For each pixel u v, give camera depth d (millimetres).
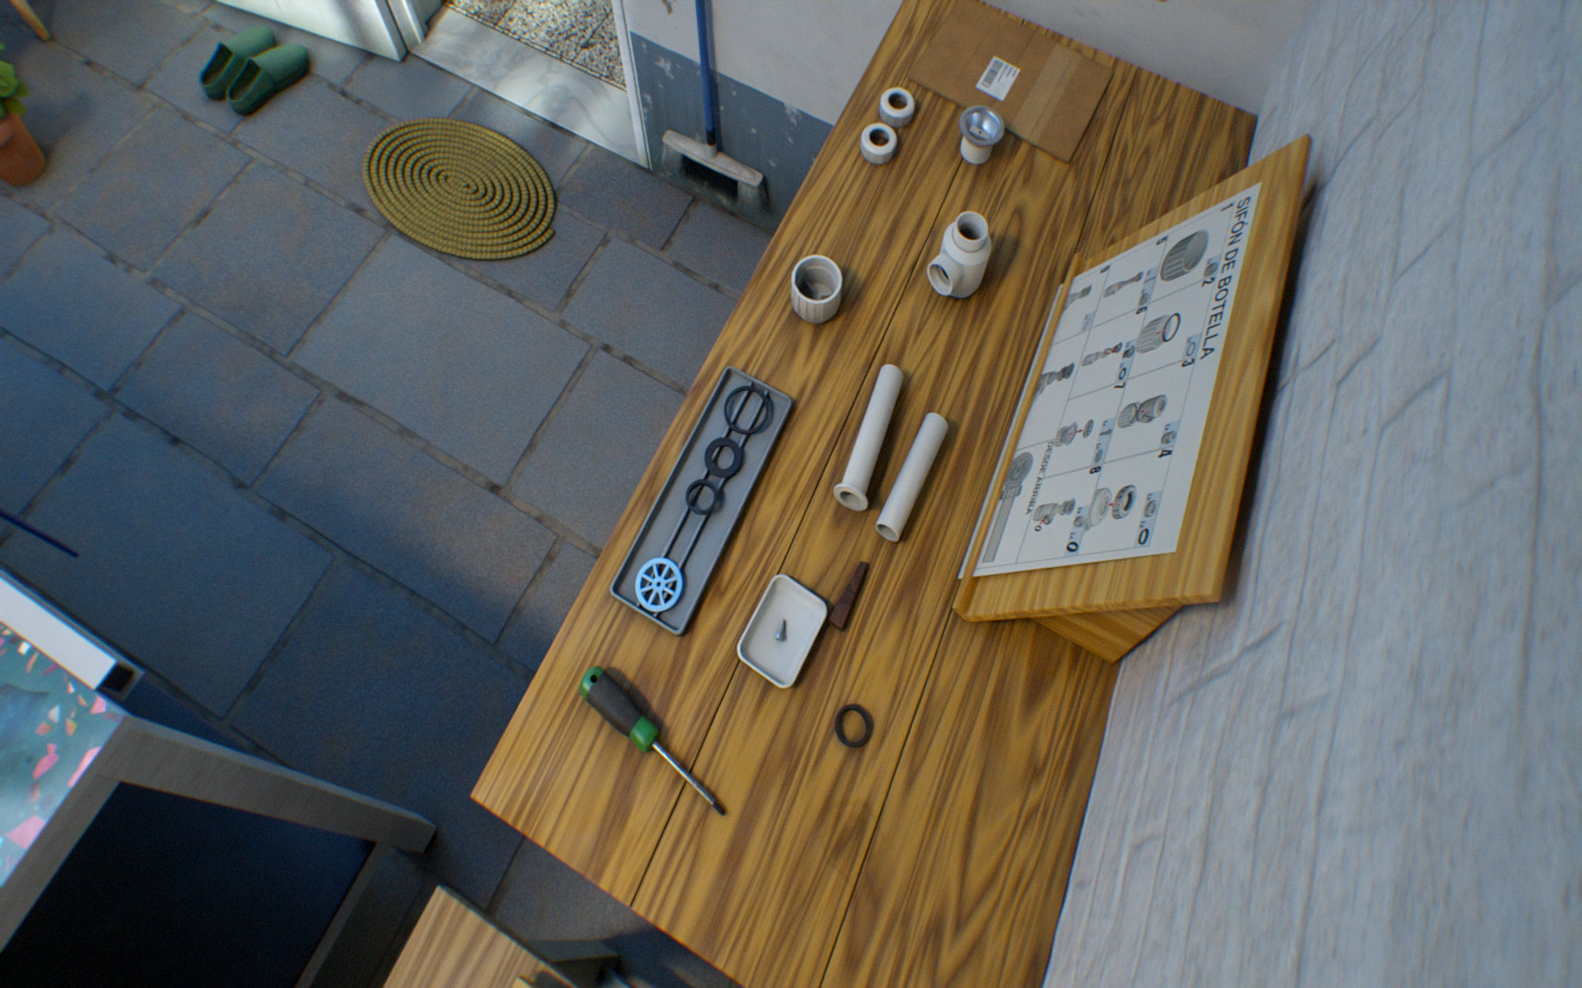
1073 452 929
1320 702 514
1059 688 937
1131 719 854
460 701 1749
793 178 2091
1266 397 810
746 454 1039
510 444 1998
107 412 1997
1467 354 491
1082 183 1247
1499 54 585
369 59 2513
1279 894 477
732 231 2288
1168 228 1022
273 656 1776
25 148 2217
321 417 2009
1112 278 1059
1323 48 1069
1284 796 509
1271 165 909
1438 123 635
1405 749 412
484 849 1634
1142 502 793
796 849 859
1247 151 1287
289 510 1909
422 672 1771
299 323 2117
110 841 1402
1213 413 778
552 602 1844
